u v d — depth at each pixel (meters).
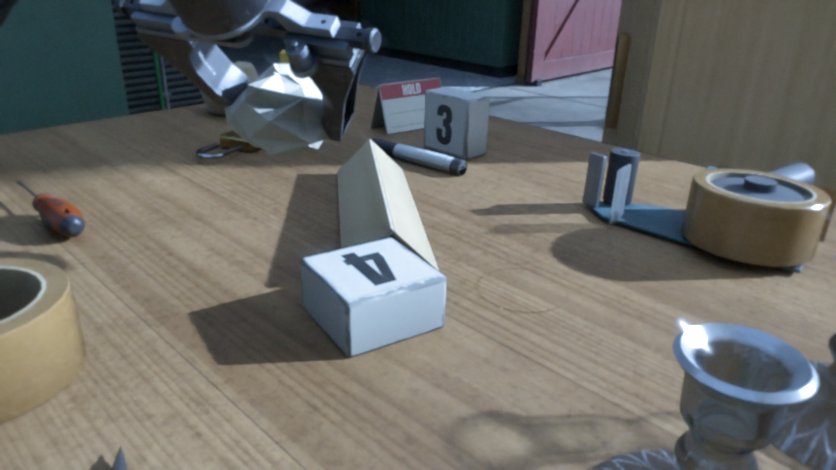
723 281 0.482
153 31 0.401
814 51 0.808
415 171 0.701
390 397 0.350
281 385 0.358
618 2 5.454
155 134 0.812
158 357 0.379
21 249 0.506
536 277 0.481
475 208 0.605
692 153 0.892
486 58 5.199
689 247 0.536
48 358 0.337
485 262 0.502
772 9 0.800
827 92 0.823
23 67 0.982
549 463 0.308
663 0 0.825
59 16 0.995
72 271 0.475
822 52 0.806
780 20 0.803
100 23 1.039
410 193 0.621
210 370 0.369
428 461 0.307
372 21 6.052
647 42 0.954
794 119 0.844
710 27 0.824
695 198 0.515
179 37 0.396
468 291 0.460
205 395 0.349
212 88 0.436
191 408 0.339
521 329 0.415
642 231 0.564
